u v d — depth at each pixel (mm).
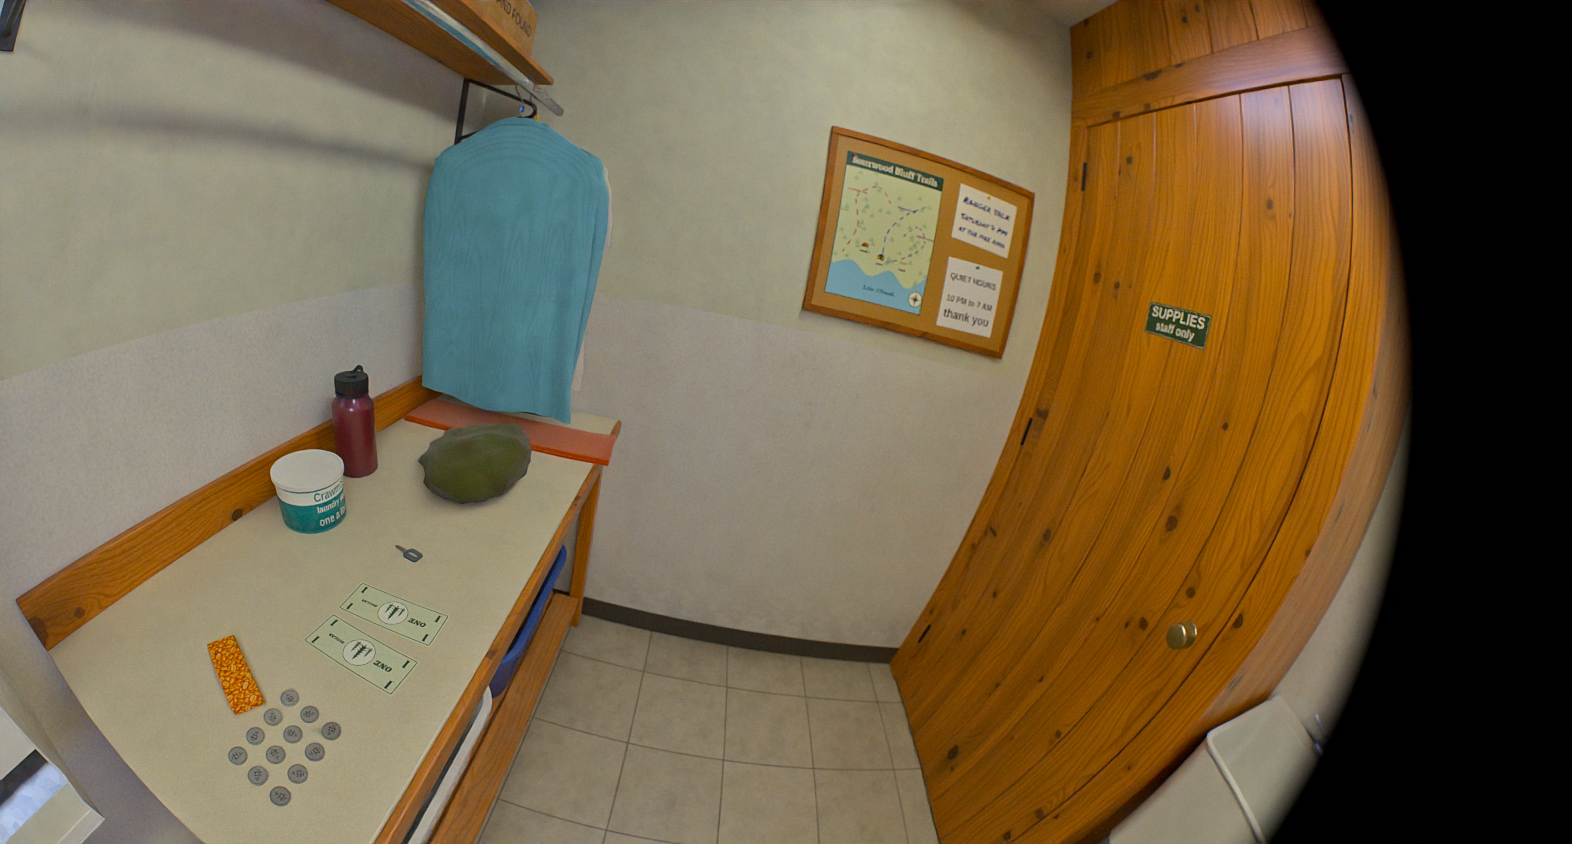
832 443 1281
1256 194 233
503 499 893
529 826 844
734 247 1194
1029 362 1060
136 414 445
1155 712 315
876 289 1122
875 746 1094
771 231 1159
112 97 290
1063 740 515
